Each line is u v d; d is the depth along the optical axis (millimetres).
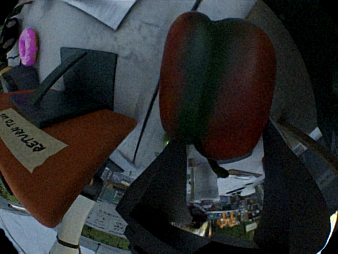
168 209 67
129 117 171
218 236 57
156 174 64
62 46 90
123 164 307
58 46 88
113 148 87
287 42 50
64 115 73
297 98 90
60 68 77
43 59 97
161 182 66
